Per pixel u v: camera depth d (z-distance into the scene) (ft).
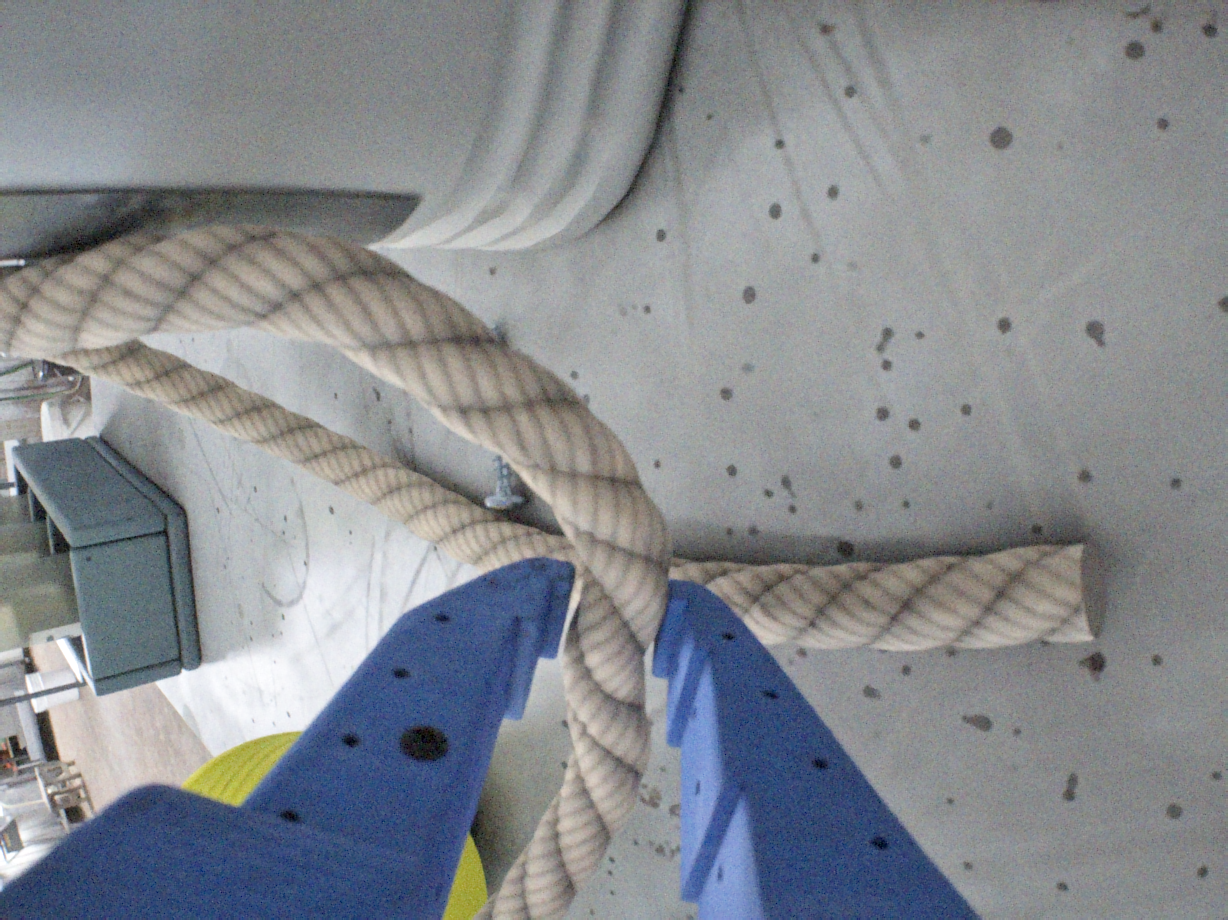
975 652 0.311
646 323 0.401
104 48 0.200
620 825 0.353
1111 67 0.242
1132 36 0.234
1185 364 0.244
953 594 0.279
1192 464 0.246
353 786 0.197
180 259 0.236
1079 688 0.283
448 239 0.361
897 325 0.315
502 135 0.319
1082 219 0.260
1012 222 0.278
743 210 0.355
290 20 0.235
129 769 16.097
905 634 0.294
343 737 0.214
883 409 0.325
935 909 0.185
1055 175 0.264
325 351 0.617
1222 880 0.246
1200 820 0.252
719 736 0.243
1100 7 0.239
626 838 0.467
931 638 0.289
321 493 0.653
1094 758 0.280
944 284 0.299
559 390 0.276
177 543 0.891
